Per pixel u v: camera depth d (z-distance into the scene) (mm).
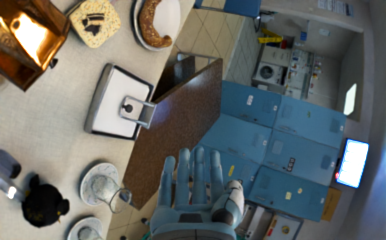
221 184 232
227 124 2319
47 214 210
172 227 119
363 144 1707
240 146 2201
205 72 1416
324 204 1628
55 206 230
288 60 4501
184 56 1908
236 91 2377
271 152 2059
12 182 187
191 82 1276
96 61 325
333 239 1842
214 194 214
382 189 1261
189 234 96
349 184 1678
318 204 1648
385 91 1698
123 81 374
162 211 150
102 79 338
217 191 217
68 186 323
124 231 1726
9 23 105
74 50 276
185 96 1258
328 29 3664
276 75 4599
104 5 259
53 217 223
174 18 468
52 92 260
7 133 195
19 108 209
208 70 1451
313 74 4608
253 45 4180
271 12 3381
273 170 1997
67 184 320
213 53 2471
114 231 1578
